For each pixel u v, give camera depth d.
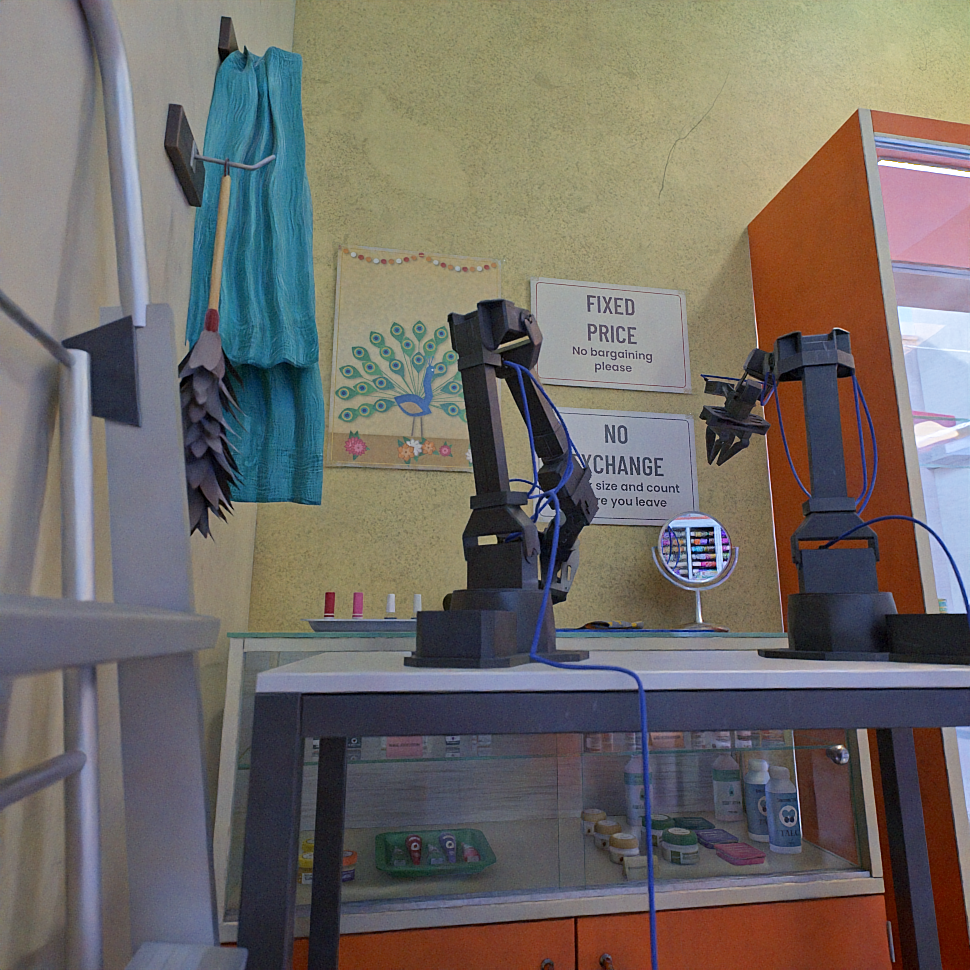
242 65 1.054
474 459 0.845
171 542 0.534
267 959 0.510
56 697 0.571
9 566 0.489
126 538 0.529
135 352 0.558
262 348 0.965
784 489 1.696
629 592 1.629
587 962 1.025
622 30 1.988
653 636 1.146
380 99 1.793
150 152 0.746
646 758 0.545
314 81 1.769
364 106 1.780
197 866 0.491
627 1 2.014
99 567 0.650
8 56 0.462
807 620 0.844
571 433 1.683
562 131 1.875
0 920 0.495
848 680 0.608
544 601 0.624
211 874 0.498
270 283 0.979
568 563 1.060
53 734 0.568
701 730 0.586
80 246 0.583
